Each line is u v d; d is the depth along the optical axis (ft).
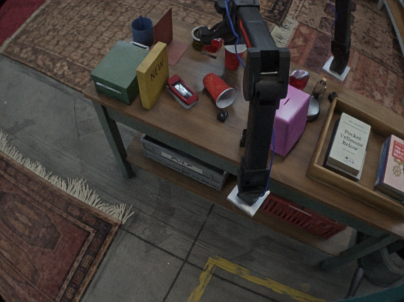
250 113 2.503
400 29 7.189
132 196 5.805
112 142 4.740
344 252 4.621
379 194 3.055
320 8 8.356
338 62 3.765
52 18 7.770
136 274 5.214
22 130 6.265
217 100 3.535
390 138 3.368
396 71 7.543
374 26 8.286
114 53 3.593
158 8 7.940
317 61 7.410
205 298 5.102
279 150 3.340
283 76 2.233
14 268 5.001
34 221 5.453
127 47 3.638
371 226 3.451
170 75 3.876
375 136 3.627
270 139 2.596
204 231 5.601
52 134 6.258
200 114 3.658
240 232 5.621
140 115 3.617
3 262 5.010
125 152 5.218
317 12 8.256
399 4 7.919
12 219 5.420
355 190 3.170
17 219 5.432
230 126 3.610
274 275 5.311
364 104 3.859
